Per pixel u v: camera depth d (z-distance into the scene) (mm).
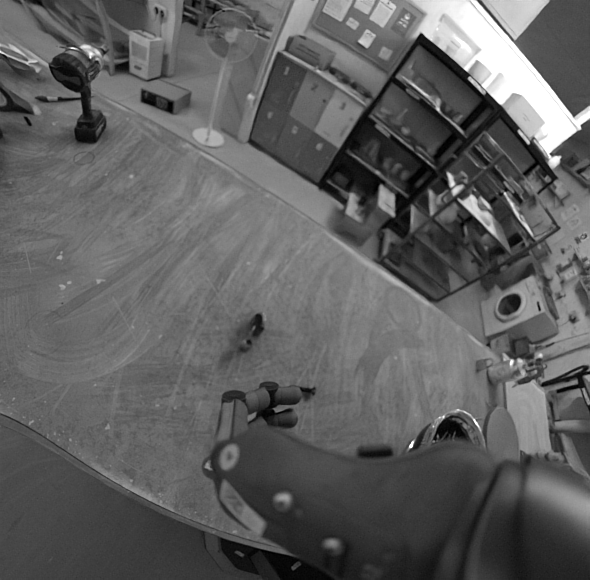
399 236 2635
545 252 2709
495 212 3710
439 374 819
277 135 2315
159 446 397
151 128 763
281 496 66
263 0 3646
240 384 523
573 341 2041
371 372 693
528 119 1428
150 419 413
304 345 640
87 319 436
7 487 685
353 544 51
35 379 335
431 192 2085
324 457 78
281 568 622
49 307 403
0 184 438
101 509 763
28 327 364
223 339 554
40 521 680
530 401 1036
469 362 937
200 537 884
